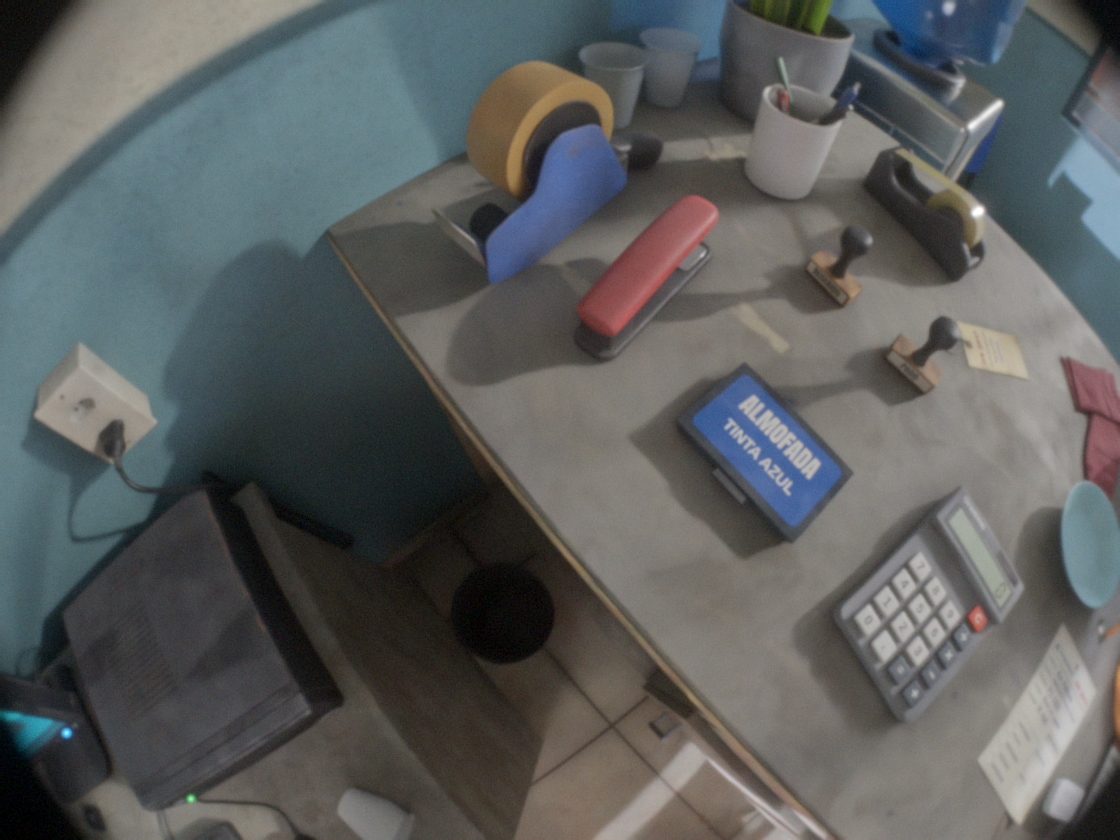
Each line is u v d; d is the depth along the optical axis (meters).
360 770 0.397
